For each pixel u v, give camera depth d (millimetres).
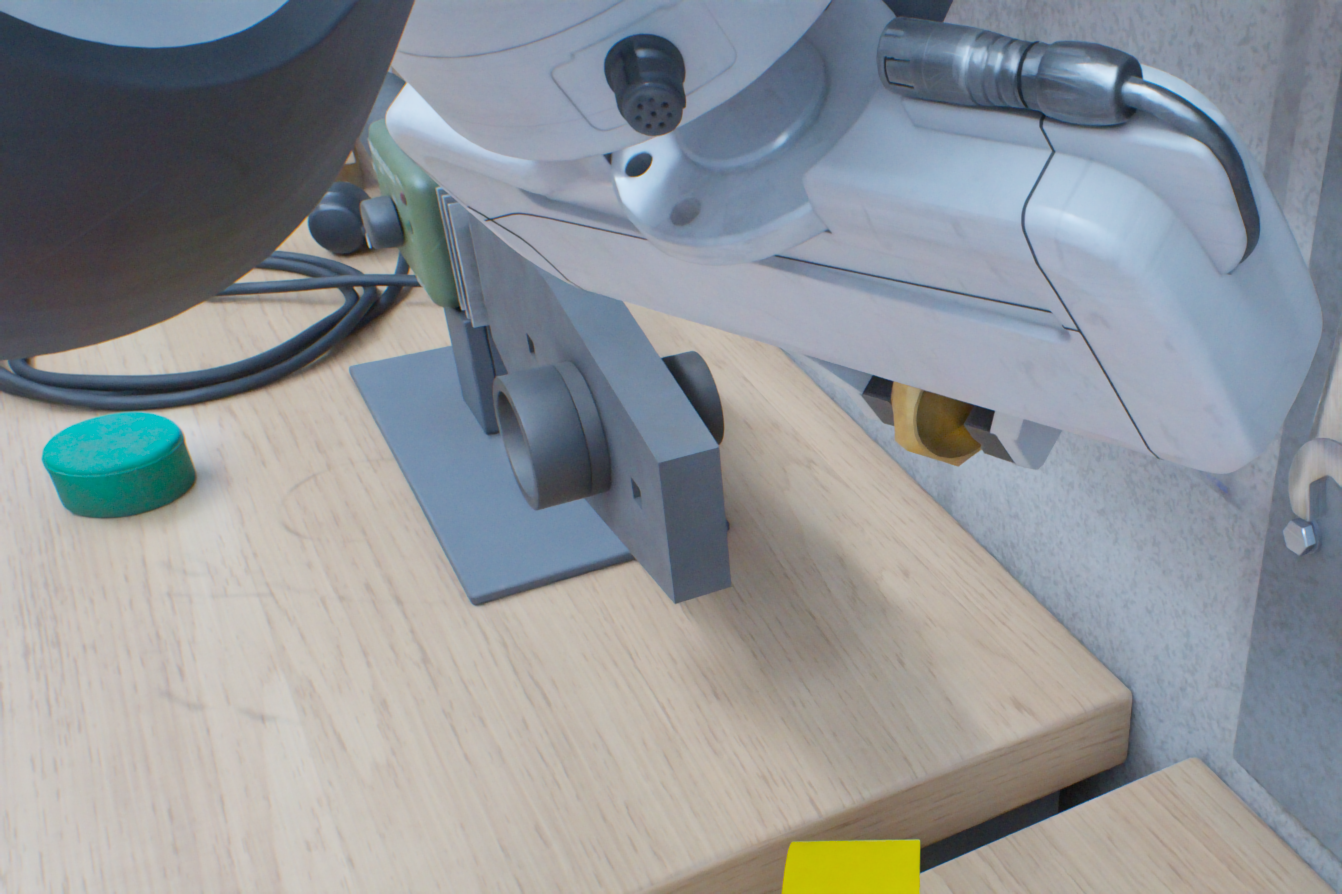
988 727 584
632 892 512
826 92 272
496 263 634
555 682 602
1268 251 252
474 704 590
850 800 550
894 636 631
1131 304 235
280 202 141
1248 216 228
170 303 140
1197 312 240
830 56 277
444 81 222
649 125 212
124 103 119
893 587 660
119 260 129
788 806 546
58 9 115
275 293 889
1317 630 469
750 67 222
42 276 125
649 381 528
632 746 571
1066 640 631
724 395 802
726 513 706
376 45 142
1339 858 494
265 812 540
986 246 241
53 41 115
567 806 544
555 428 543
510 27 207
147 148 123
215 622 630
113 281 131
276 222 144
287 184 140
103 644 617
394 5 142
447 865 520
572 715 585
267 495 710
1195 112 214
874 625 637
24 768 558
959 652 623
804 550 682
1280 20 426
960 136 242
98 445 693
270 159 134
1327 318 425
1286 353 266
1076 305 244
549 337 587
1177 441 272
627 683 602
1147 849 532
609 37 210
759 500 716
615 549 669
